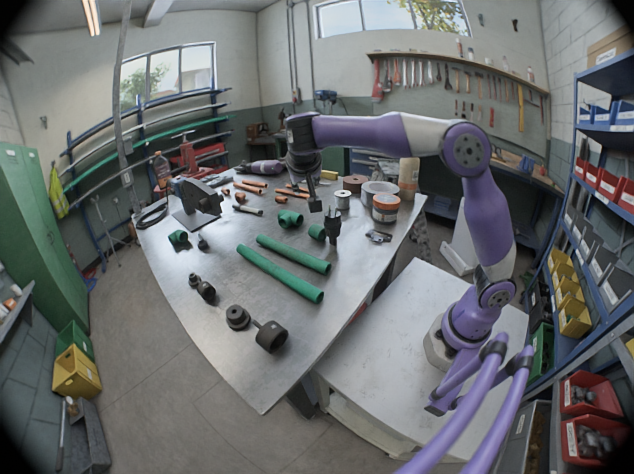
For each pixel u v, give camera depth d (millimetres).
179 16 1197
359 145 234
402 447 419
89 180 1391
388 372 347
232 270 432
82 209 1351
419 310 470
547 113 828
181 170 1186
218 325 311
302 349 278
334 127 227
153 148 2156
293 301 358
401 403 282
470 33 988
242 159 3512
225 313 334
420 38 1431
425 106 1905
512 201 1717
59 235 789
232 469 398
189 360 973
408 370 342
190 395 767
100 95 996
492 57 993
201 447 476
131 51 999
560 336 335
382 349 396
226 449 515
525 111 1074
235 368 247
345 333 441
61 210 961
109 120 1348
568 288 462
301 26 2097
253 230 568
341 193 641
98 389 422
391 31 1566
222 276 416
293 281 368
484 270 234
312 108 2848
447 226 2091
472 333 270
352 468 456
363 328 448
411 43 1544
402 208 632
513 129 1320
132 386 653
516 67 824
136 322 1139
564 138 634
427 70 1636
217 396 802
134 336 1021
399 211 615
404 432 225
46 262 423
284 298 364
